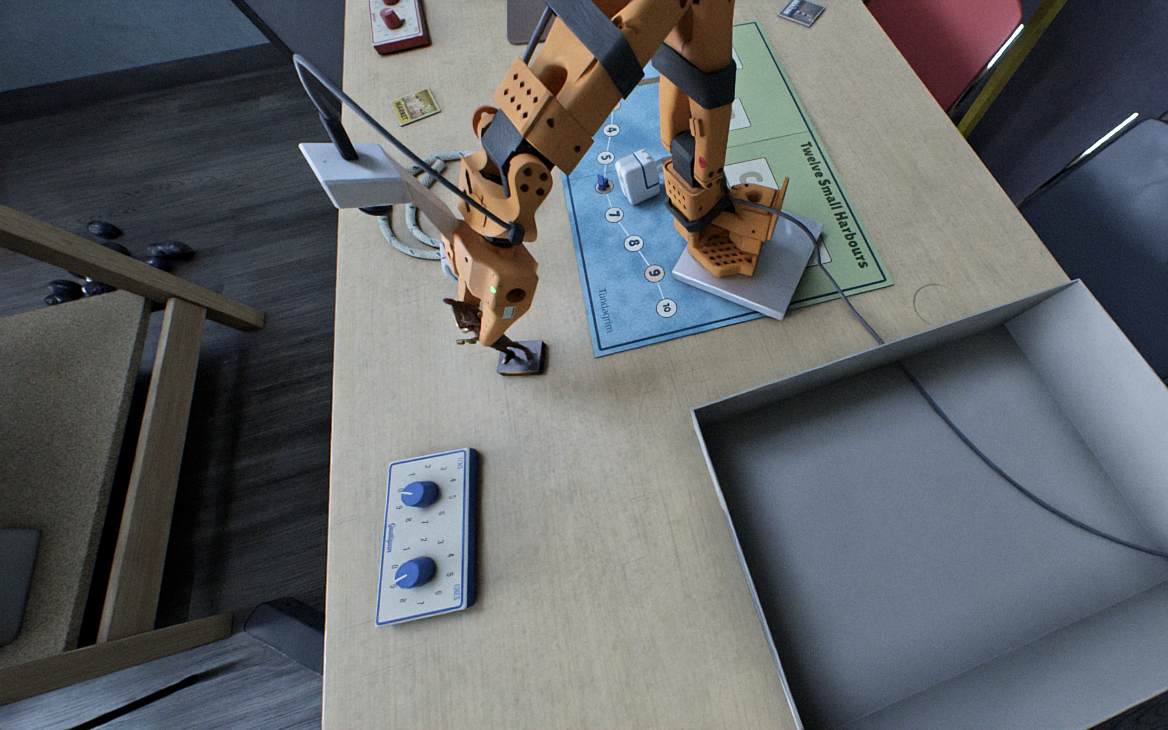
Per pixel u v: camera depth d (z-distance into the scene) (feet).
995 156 4.101
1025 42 2.771
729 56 0.713
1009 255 1.385
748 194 1.128
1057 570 1.027
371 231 1.443
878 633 0.980
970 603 1.002
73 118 5.206
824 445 1.146
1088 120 3.236
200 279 4.294
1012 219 1.441
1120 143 1.594
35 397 3.035
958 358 1.240
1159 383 0.925
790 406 1.189
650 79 1.715
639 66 0.626
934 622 0.987
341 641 0.989
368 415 1.196
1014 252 1.389
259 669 3.027
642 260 1.380
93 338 3.212
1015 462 1.125
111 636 2.538
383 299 1.340
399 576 0.945
